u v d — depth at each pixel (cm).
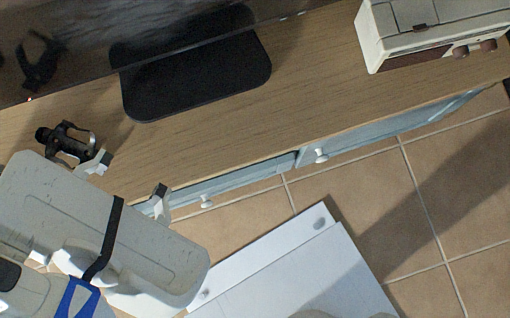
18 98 99.6
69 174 52.0
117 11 81.1
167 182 106.8
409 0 98.4
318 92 109.7
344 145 142.1
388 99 109.5
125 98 108.2
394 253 156.0
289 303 108.3
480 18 97.9
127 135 108.3
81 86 109.9
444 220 157.4
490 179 159.3
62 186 51.0
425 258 155.8
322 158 125.3
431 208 158.0
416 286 154.5
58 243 48.3
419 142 161.0
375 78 110.1
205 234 156.8
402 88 109.8
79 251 48.6
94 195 52.2
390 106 109.2
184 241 54.7
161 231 53.9
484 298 154.0
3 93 95.4
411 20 97.8
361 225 157.2
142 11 83.4
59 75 95.9
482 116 162.4
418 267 155.4
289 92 109.7
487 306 153.7
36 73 92.1
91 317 44.1
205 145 108.0
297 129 108.5
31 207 48.9
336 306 108.2
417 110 125.1
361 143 146.9
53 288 44.0
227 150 107.8
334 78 110.1
